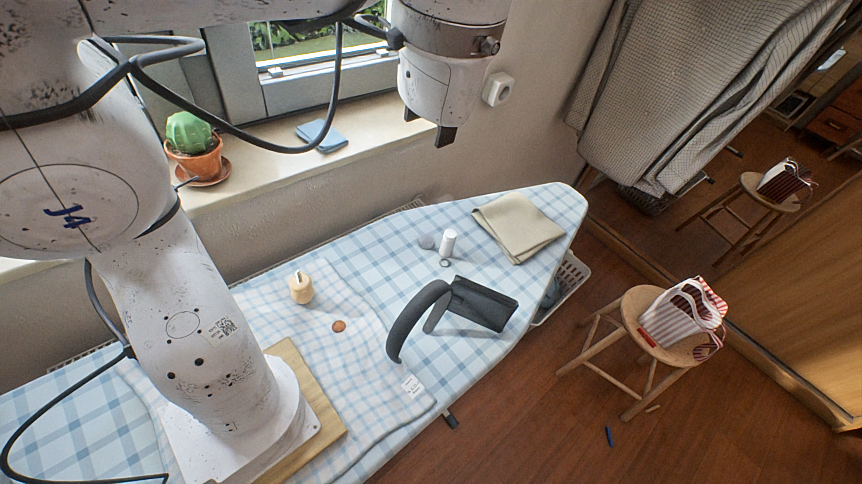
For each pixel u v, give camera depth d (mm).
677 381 1653
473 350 627
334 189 824
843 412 1598
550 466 1338
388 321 633
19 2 102
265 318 596
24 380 634
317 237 899
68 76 129
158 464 456
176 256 318
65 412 472
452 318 659
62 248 148
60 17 111
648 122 1133
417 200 1023
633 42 1057
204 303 297
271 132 752
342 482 478
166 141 588
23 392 478
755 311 1704
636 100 1127
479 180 1279
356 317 625
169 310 284
